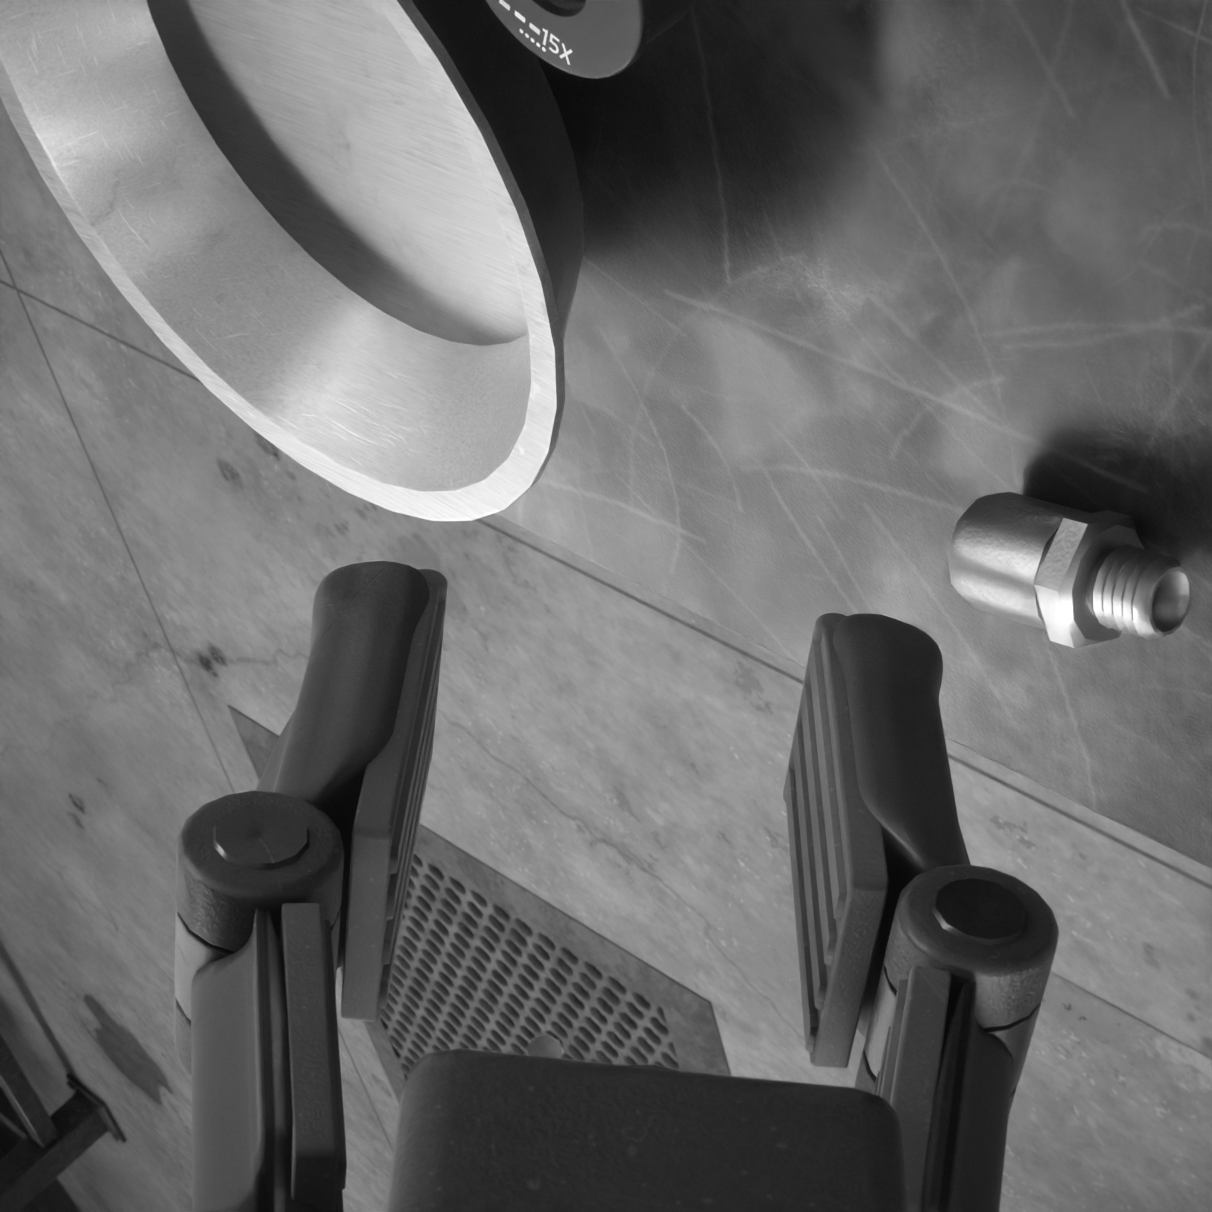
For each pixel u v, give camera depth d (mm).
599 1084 161
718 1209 153
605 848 2946
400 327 482
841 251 399
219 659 3467
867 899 236
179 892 230
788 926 2733
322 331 489
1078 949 2334
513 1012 3492
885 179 380
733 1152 157
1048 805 2218
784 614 479
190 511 3210
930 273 386
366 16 427
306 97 458
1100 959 2317
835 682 261
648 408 468
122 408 3160
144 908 4542
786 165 395
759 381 437
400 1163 155
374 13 425
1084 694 426
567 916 3150
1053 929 231
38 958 5414
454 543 2731
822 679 264
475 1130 157
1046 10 335
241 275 494
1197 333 353
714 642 2463
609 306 456
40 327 3188
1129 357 366
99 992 5204
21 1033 6060
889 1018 234
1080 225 356
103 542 3509
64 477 3461
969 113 358
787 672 2399
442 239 455
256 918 223
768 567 473
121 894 4596
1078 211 354
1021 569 387
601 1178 154
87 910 4848
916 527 431
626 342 460
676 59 398
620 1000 3173
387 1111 4251
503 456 435
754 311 425
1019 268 371
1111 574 379
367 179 460
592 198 439
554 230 401
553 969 3284
